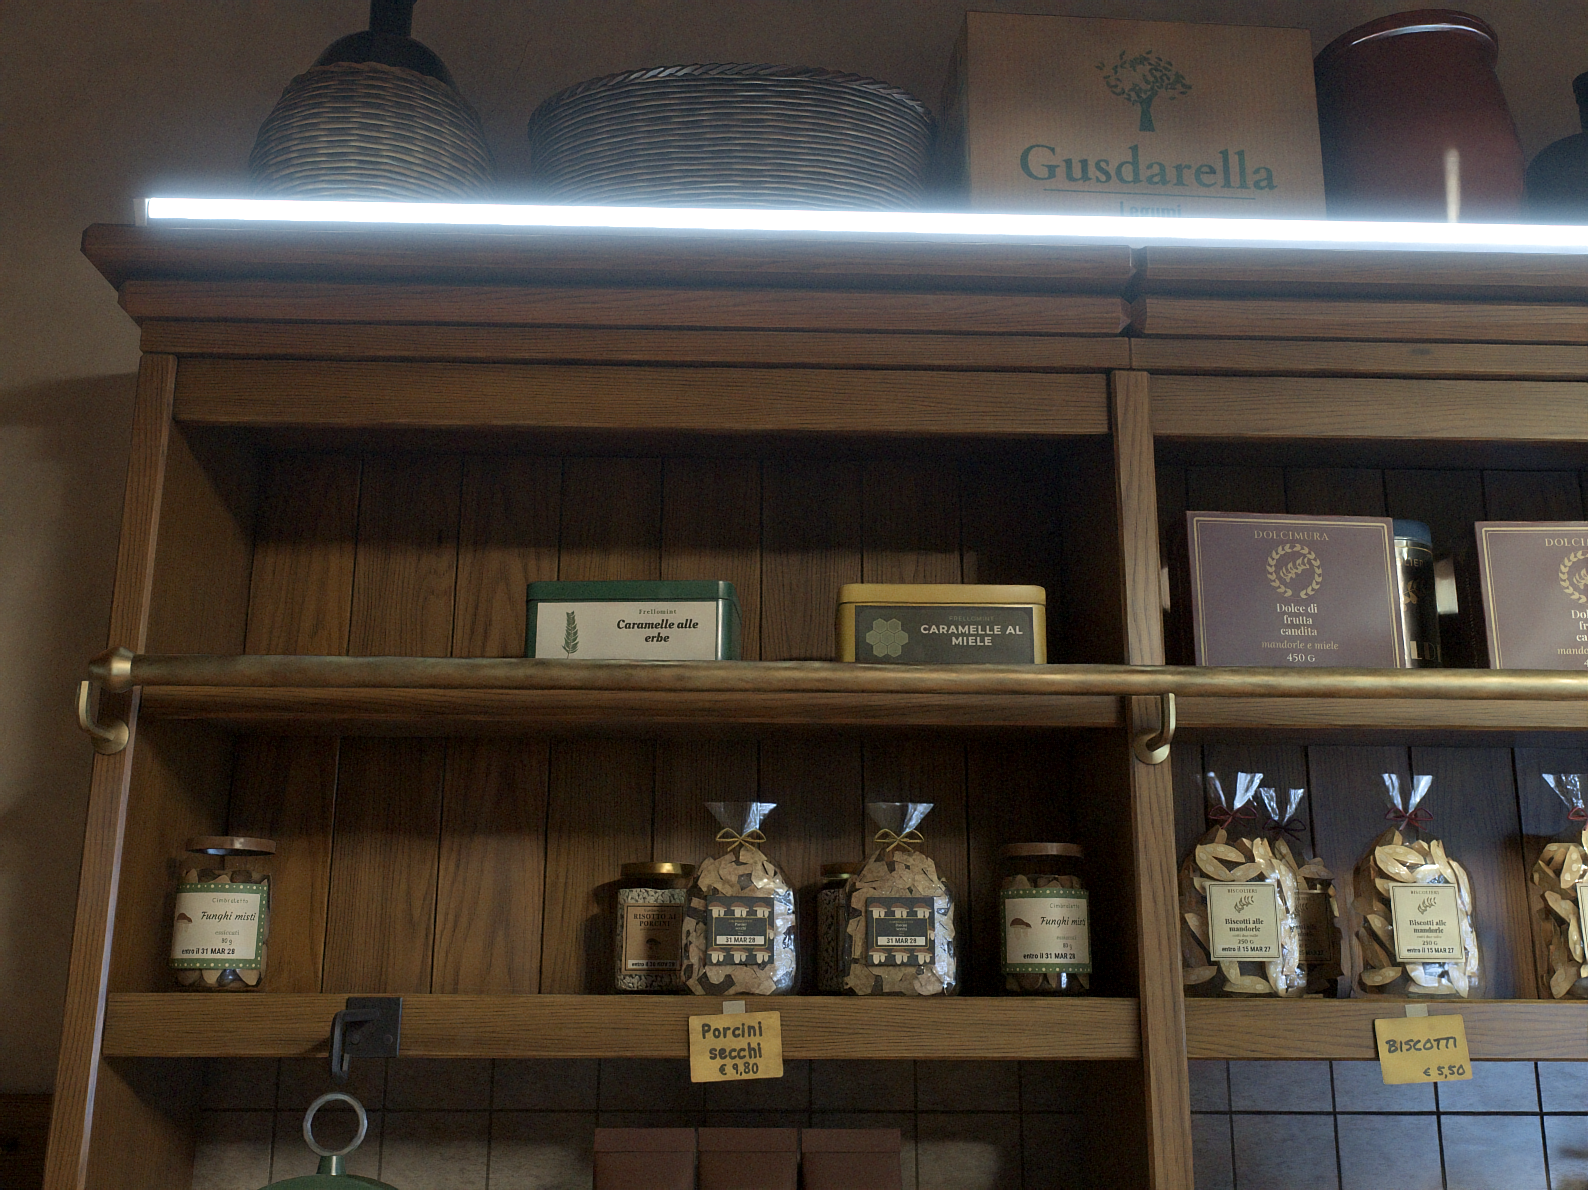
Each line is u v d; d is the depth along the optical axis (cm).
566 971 153.9
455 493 165.8
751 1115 151.0
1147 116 156.0
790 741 160.3
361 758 158.5
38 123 176.6
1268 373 144.0
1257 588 143.7
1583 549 146.8
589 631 140.2
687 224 139.7
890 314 141.3
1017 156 153.7
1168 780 133.4
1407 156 153.7
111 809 130.1
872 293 141.7
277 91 178.6
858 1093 151.9
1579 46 185.4
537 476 166.5
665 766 159.2
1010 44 156.8
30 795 157.9
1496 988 156.3
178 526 142.3
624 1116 150.7
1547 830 160.4
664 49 181.5
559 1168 149.3
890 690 127.7
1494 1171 151.9
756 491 166.9
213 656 126.3
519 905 155.3
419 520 164.9
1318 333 143.0
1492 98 156.0
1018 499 167.6
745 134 148.8
